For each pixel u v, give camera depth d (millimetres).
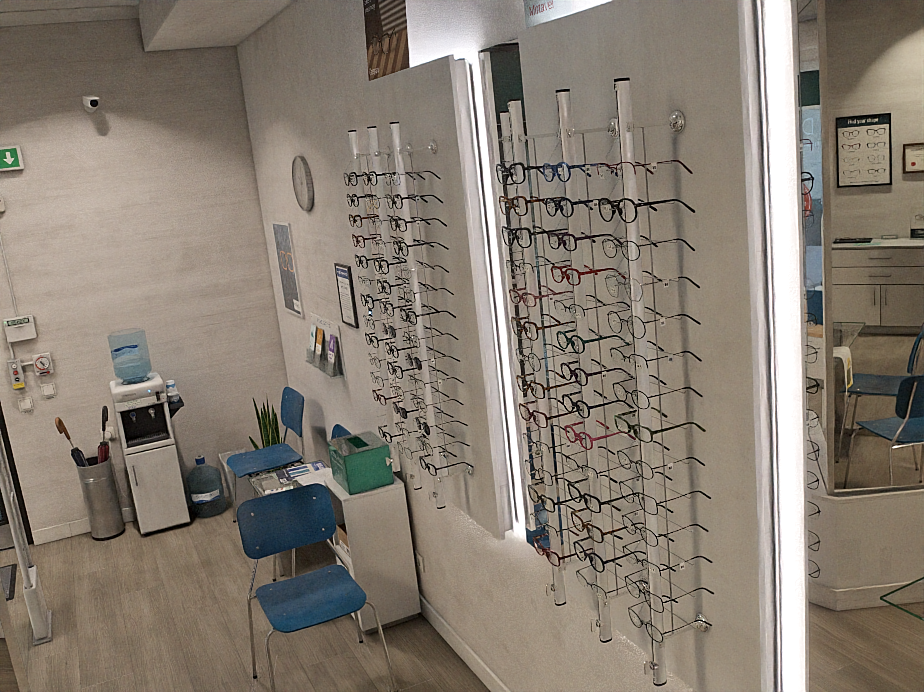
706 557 1927
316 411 5462
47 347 5384
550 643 2972
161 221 5556
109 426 5615
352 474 3936
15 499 4415
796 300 1661
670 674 2317
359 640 4014
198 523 5601
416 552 4116
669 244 1838
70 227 5333
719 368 1768
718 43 1592
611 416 2176
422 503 3925
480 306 2794
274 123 5049
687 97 1698
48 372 5369
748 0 1562
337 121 3986
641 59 1802
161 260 5593
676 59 1705
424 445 2983
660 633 1854
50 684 3931
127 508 5731
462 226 2760
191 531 5487
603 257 2073
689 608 2023
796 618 1827
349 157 3927
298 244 5070
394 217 3046
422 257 2881
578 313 1910
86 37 5202
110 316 5514
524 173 2017
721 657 1944
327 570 3791
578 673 2820
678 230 1802
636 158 1883
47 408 5439
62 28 5139
